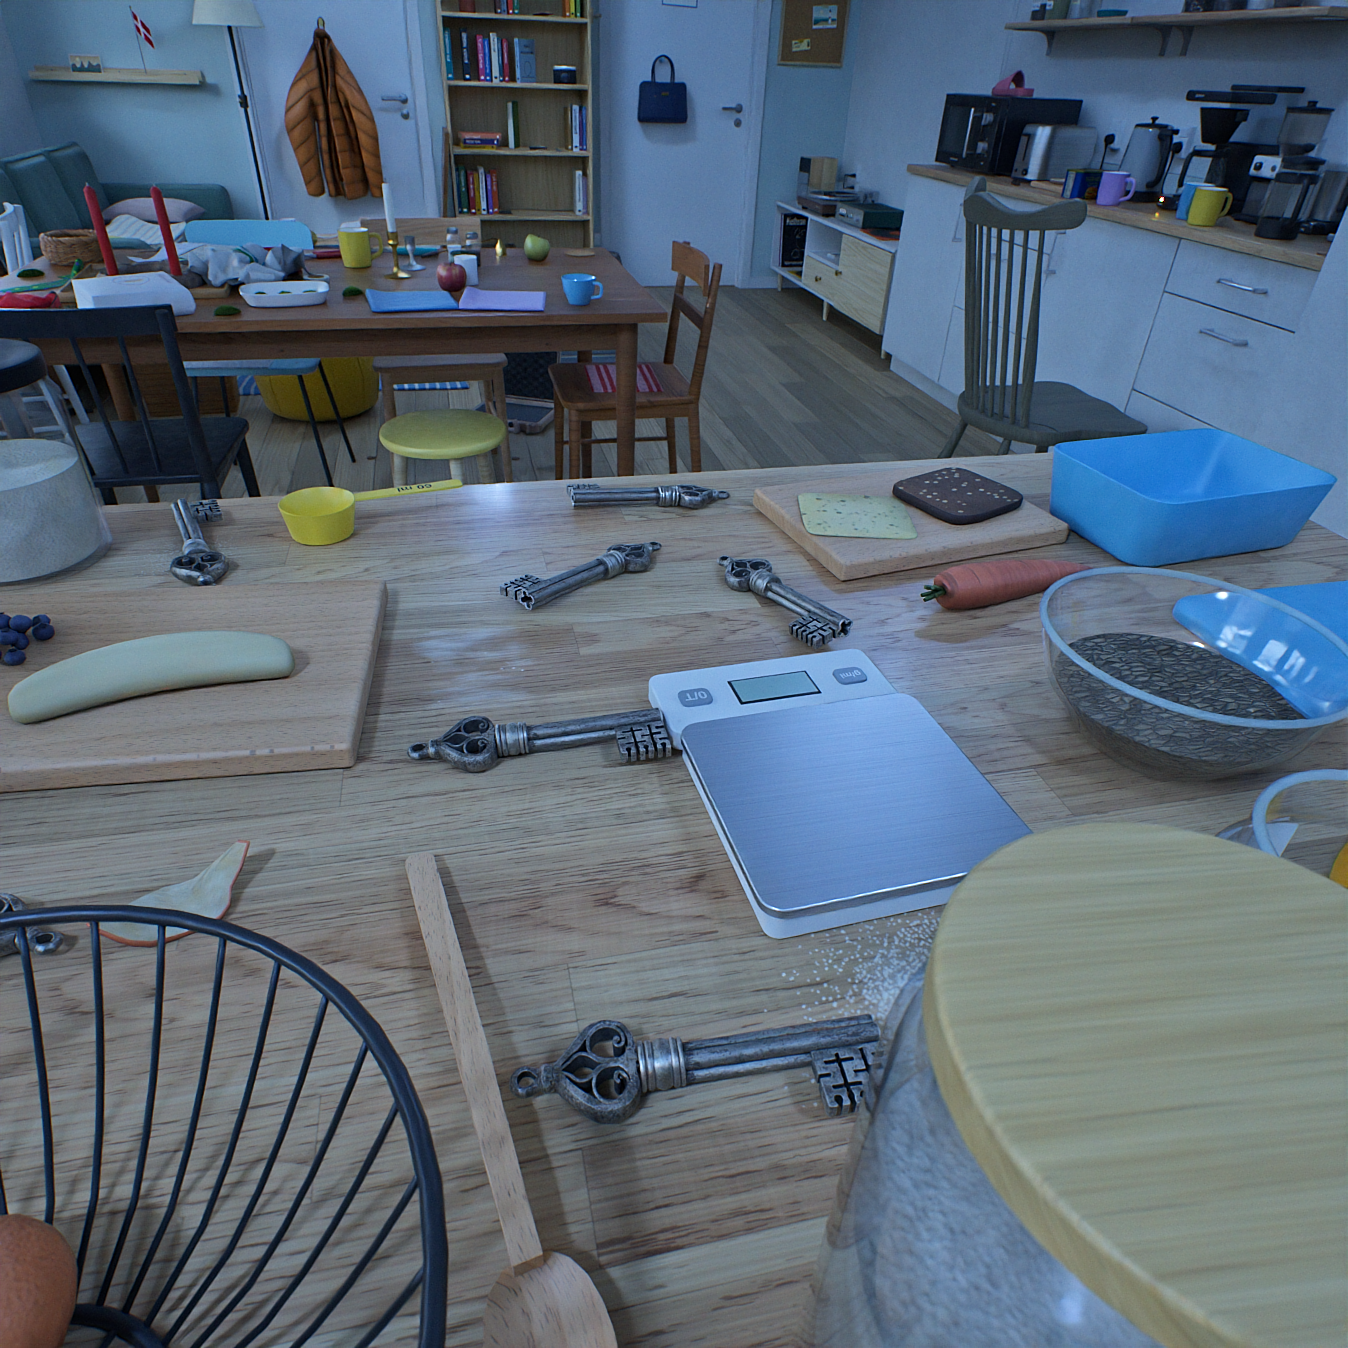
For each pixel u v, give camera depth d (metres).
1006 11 4.014
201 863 0.448
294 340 2.090
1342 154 2.608
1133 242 2.777
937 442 3.646
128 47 4.677
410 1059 0.364
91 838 0.460
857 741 0.505
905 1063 0.370
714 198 5.779
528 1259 0.289
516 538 0.762
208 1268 0.300
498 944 0.413
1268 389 2.370
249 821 0.473
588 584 0.699
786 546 0.766
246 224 2.842
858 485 0.836
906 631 0.656
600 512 0.811
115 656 0.520
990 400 2.460
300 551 0.729
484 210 5.249
